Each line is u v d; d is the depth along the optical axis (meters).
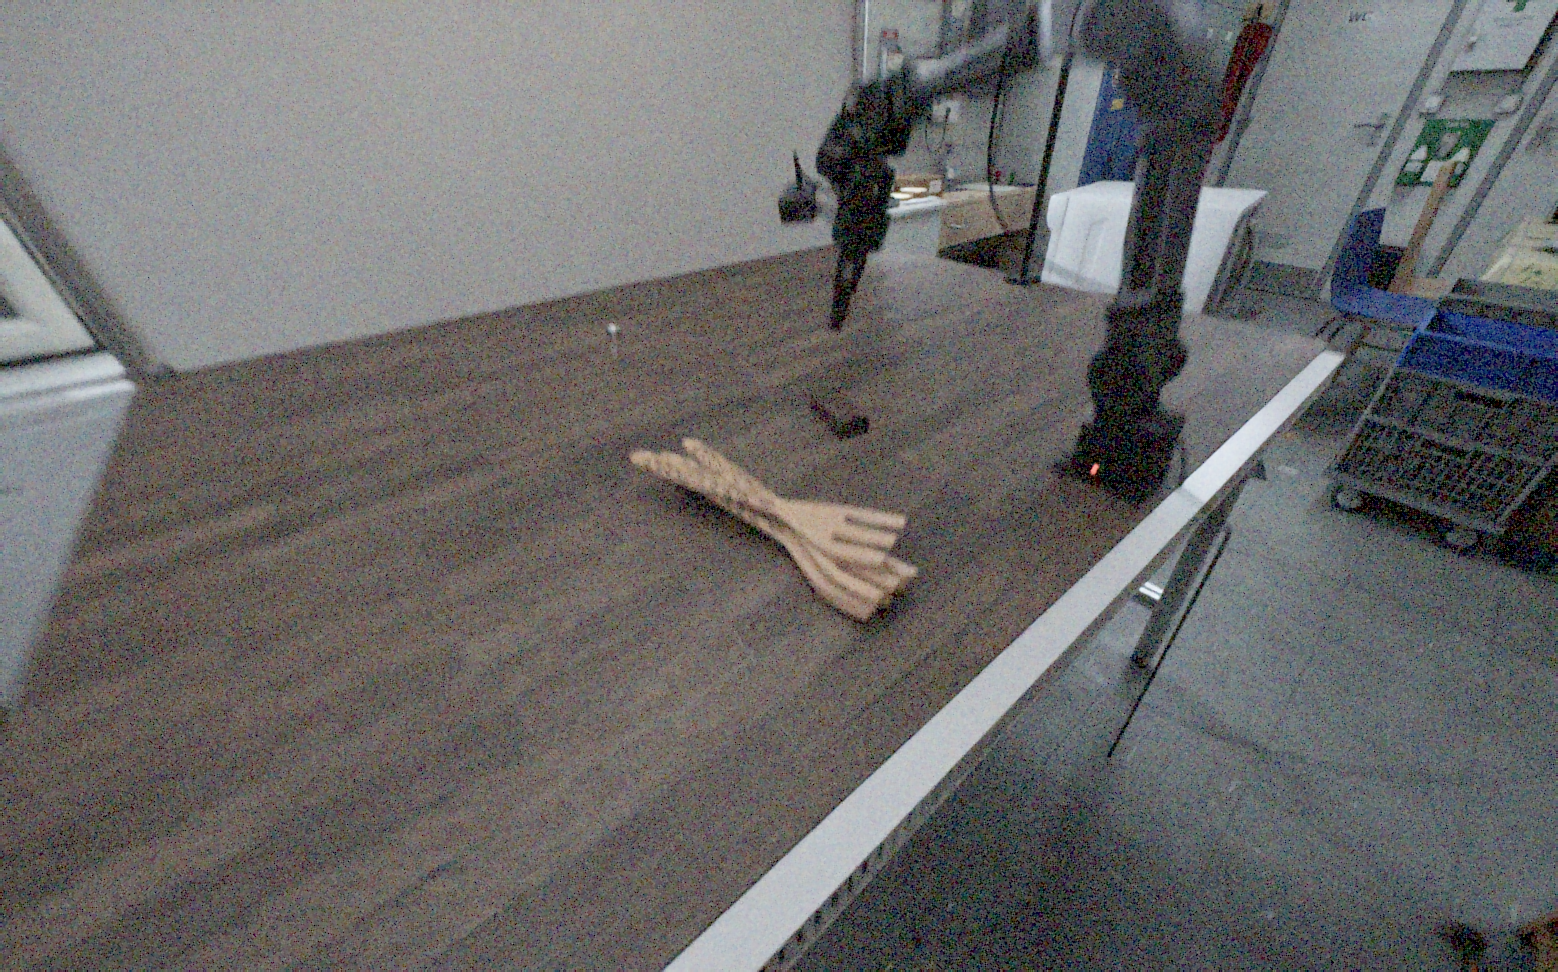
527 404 0.768
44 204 0.731
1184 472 0.570
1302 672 1.378
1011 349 0.920
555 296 1.189
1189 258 2.004
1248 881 1.011
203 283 0.851
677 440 0.682
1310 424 2.421
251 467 0.640
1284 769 1.179
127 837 0.315
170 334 0.852
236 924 0.281
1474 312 1.698
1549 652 1.420
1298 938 0.942
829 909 0.306
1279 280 3.996
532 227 1.106
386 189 0.942
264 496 0.592
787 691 0.390
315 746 0.359
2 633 0.922
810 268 1.384
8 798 0.334
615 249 1.228
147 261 0.807
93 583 0.485
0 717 1.216
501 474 0.623
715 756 0.351
